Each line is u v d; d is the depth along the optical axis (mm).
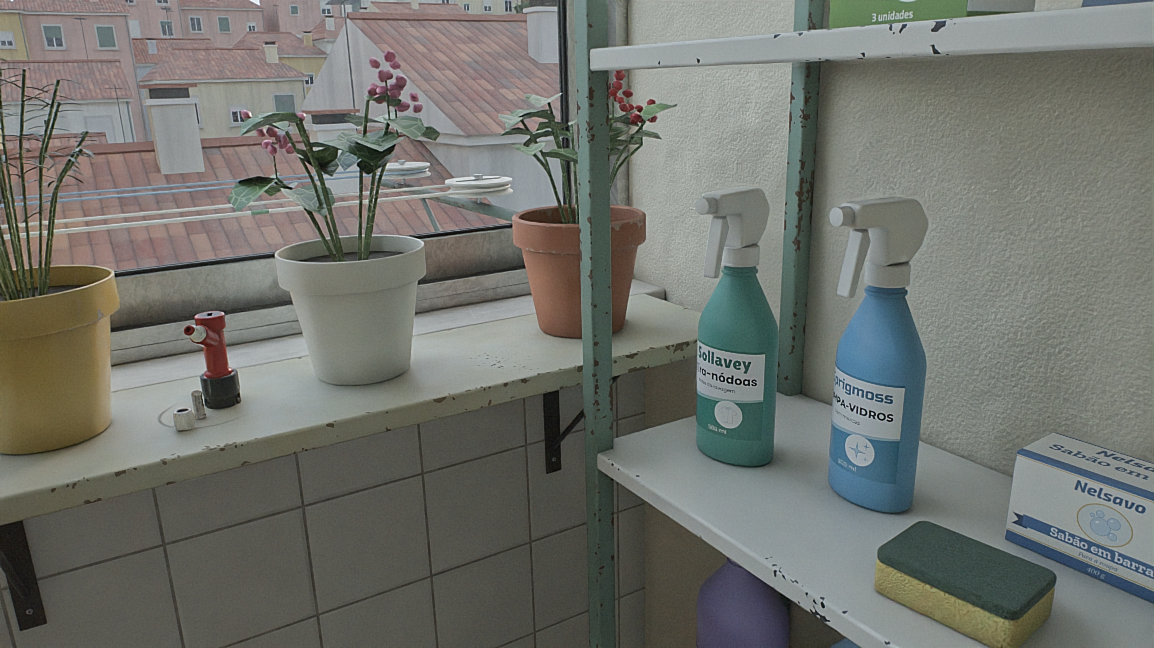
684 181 1053
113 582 882
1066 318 670
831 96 832
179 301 928
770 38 517
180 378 824
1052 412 693
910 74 752
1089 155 634
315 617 1017
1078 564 586
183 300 930
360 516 1017
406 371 825
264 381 807
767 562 609
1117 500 556
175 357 887
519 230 891
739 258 717
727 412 748
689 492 714
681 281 1094
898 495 664
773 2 876
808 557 614
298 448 695
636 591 1301
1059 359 680
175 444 668
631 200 1159
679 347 895
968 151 717
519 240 895
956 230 740
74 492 612
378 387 783
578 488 1190
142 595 901
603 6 686
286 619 997
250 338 933
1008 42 391
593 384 775
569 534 1201
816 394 920
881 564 562
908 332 638
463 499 1091
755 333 719
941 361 776
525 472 1134
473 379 797
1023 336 703
